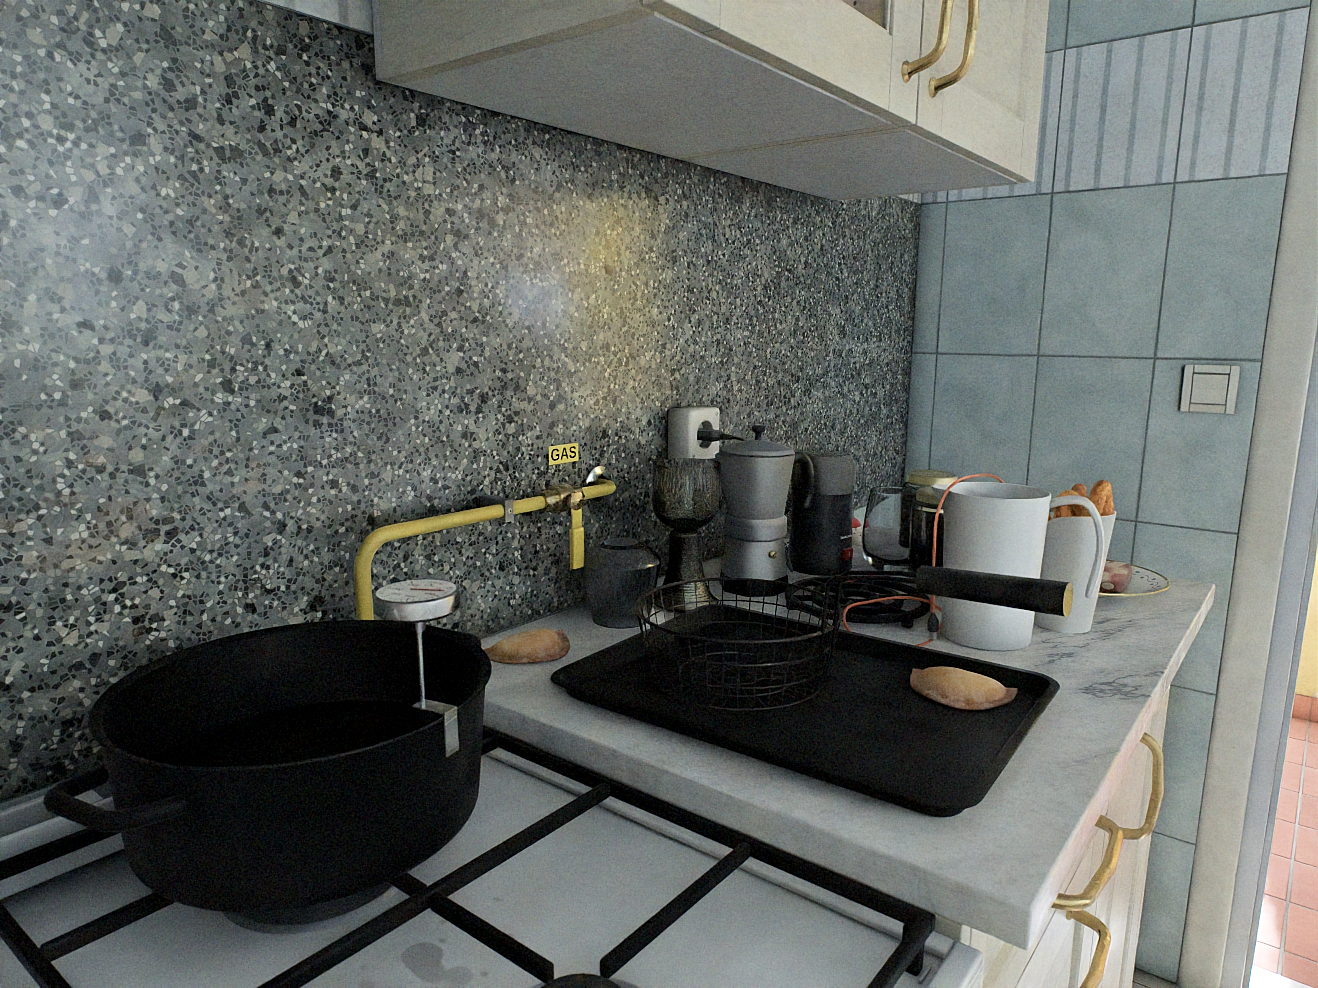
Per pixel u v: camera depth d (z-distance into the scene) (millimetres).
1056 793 658
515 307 962
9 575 621
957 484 1009
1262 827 1579
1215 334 1507
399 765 524
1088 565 989
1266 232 1443
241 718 687
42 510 632
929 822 618
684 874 630
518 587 1018
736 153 1096
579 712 791
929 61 884
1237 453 1513
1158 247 1540
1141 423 1597
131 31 639
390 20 769
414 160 839
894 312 1750
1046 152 1629
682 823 632
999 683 821
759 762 702
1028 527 920
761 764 699
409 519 886
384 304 833
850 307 1596
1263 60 1414
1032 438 1717
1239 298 1479
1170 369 1556
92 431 651
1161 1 1486
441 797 560
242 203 717
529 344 985
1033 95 1237
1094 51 1557
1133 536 1633
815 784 669
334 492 815
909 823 616
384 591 540
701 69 747
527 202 958
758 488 1114
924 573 719
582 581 1106
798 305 1447
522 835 603
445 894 551
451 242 885
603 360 1086
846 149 1067
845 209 1535
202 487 719
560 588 1075
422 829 550
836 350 1574
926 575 717
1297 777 2506
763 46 697
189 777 485
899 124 942
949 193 1748
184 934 563
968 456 1800
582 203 1024
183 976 527
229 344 722
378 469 850
